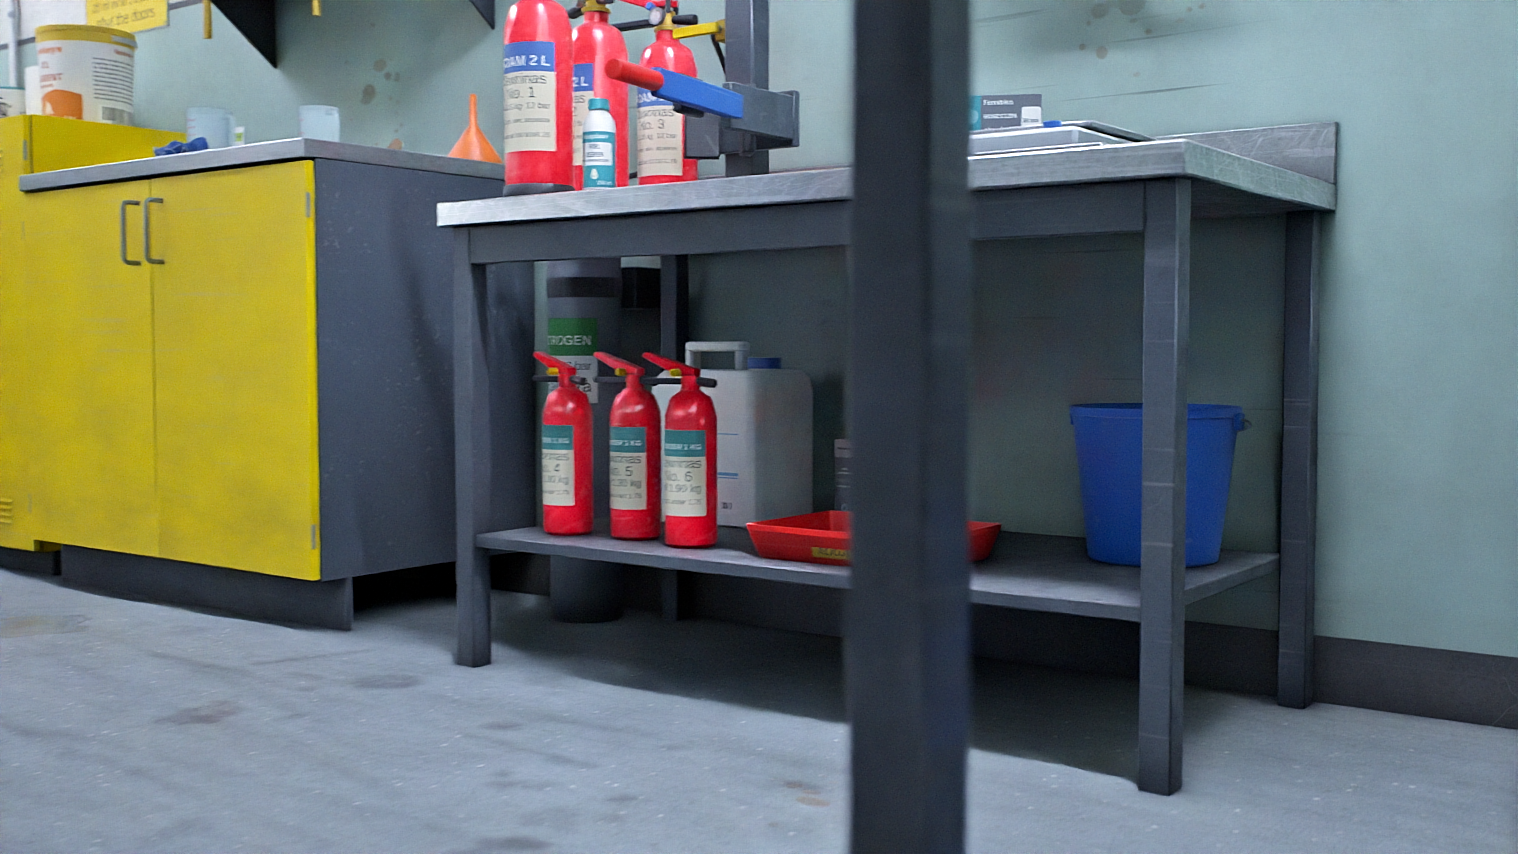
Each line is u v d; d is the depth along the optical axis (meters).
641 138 2.701
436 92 3.284
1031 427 2.463
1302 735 2.017
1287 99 2.194
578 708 2.170
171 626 2.810
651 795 1.749
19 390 3.390
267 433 2.761
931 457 0.617
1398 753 1.928
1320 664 2.200
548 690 2.284
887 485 0.625
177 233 2.906
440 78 3.275
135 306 3.004
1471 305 2.058
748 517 2.494
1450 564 2.088
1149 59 2.317
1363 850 1.556
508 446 3.077
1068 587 1.895
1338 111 2.152
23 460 3.392
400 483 2.852
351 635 2.721
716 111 2.223
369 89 3.418
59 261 3.169
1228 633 2.280
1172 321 1.715
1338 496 2.175
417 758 1.907
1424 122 2.084
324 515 2.713
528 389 3.118
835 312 2.683
